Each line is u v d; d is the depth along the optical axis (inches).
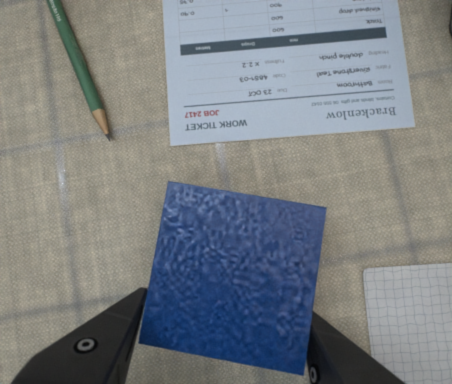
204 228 4.82
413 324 6.27
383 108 6.73
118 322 4.37
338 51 6.89
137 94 6.99
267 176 6.70
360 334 6.32
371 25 6.92
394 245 6.46
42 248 6.73
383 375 3.97
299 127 6.75
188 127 6.84
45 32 7.22
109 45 7.13
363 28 6.92
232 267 4.75
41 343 6.53
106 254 6.66
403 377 6.18
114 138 6.91
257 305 4.68
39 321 6.57
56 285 6.64
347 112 6.75
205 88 6.92
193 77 6.95
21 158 6.94
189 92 6.92
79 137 6.94
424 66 6.82
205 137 6.81
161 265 4.79
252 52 6.96
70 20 7.23
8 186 6.89
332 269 6.46
